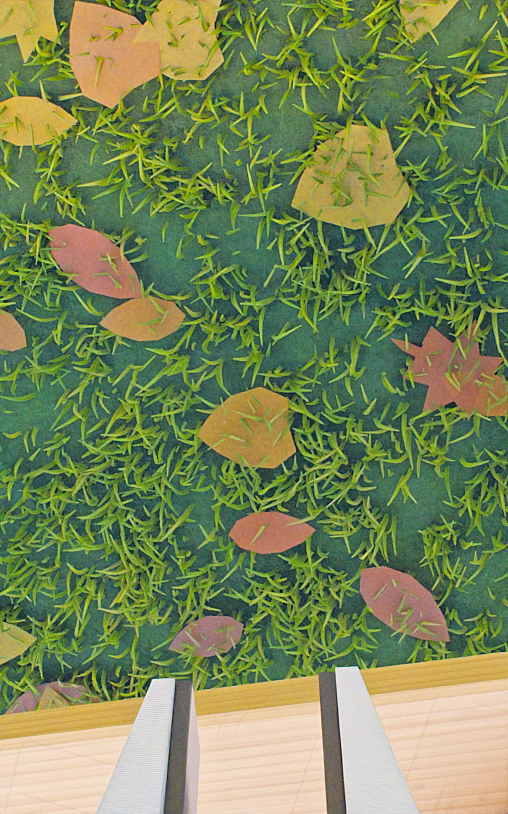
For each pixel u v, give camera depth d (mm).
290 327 1299
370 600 1341
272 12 1219
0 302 1326
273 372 1315
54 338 1331
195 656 1393
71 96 1245
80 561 1405
